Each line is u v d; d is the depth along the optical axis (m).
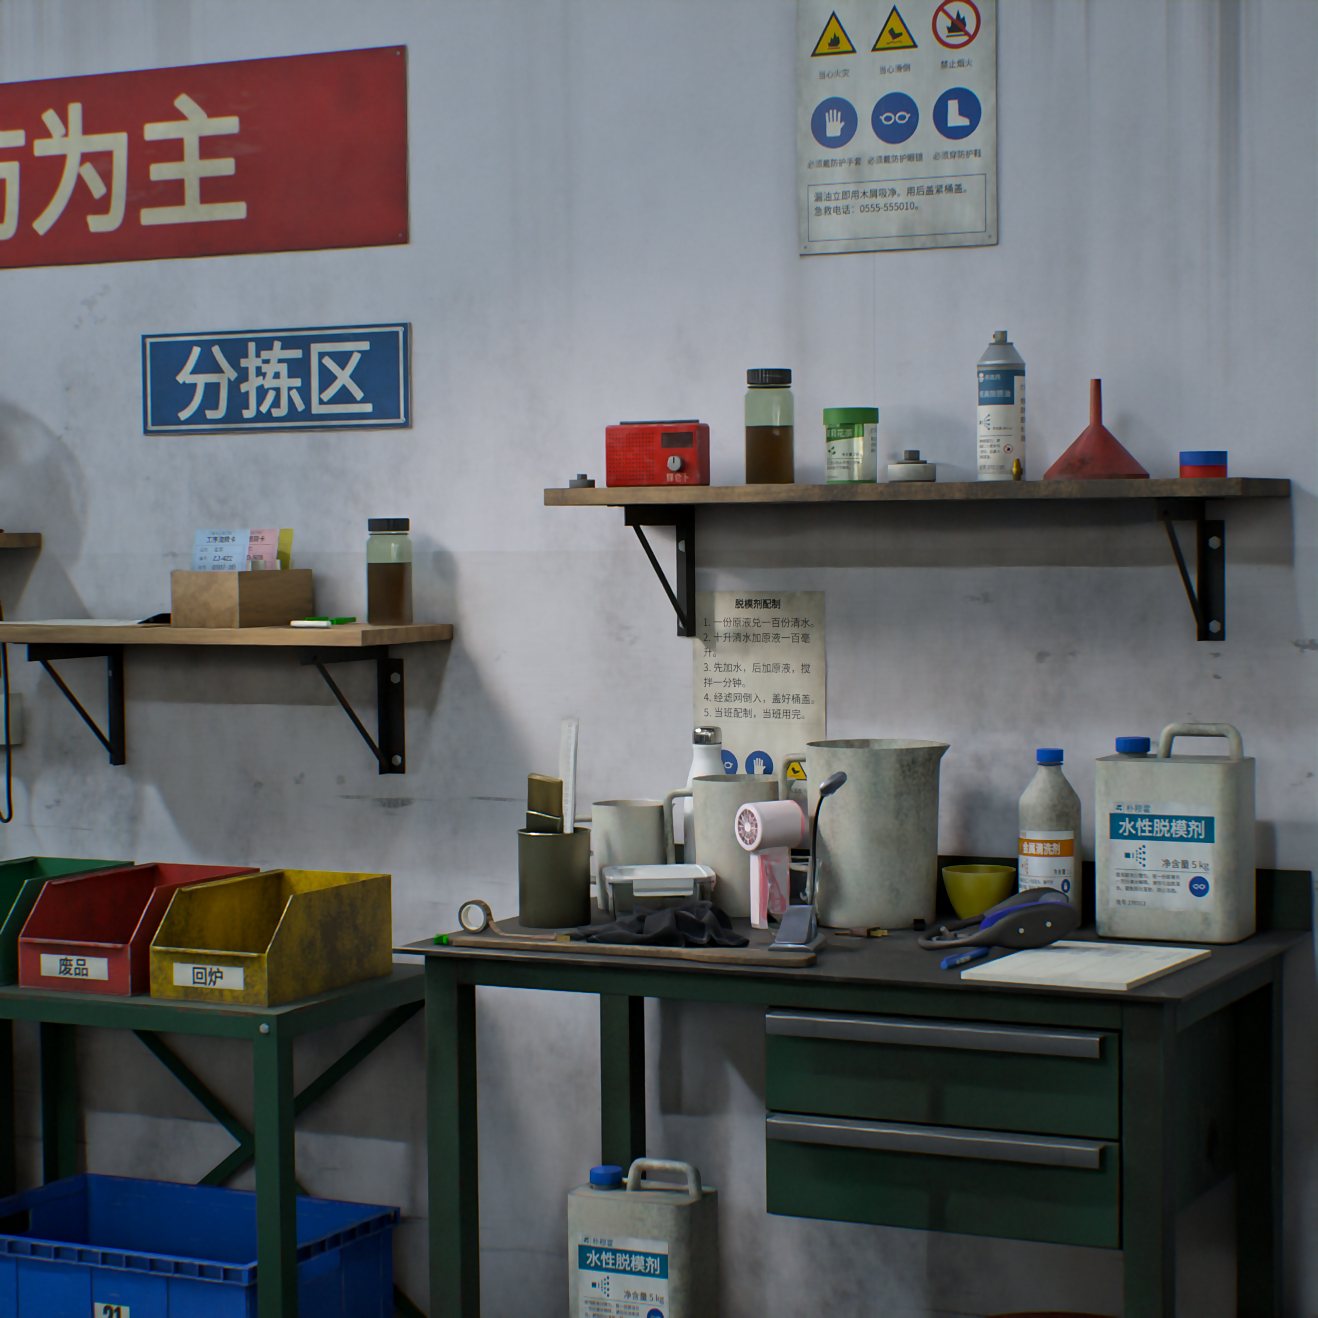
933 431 4.149
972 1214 3.556
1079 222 4.040
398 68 4.501
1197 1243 4.034
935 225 4.128
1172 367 3.992
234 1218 4.647
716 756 4.237
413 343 4.518
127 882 4.553
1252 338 3.941
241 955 4.140
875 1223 3.613
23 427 4.856
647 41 4.317
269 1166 4.091
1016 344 4.088
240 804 4.700
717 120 4.274
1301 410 3.917
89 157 4.766
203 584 4.439
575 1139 4.458
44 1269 4.333
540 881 4.029
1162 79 3.979
